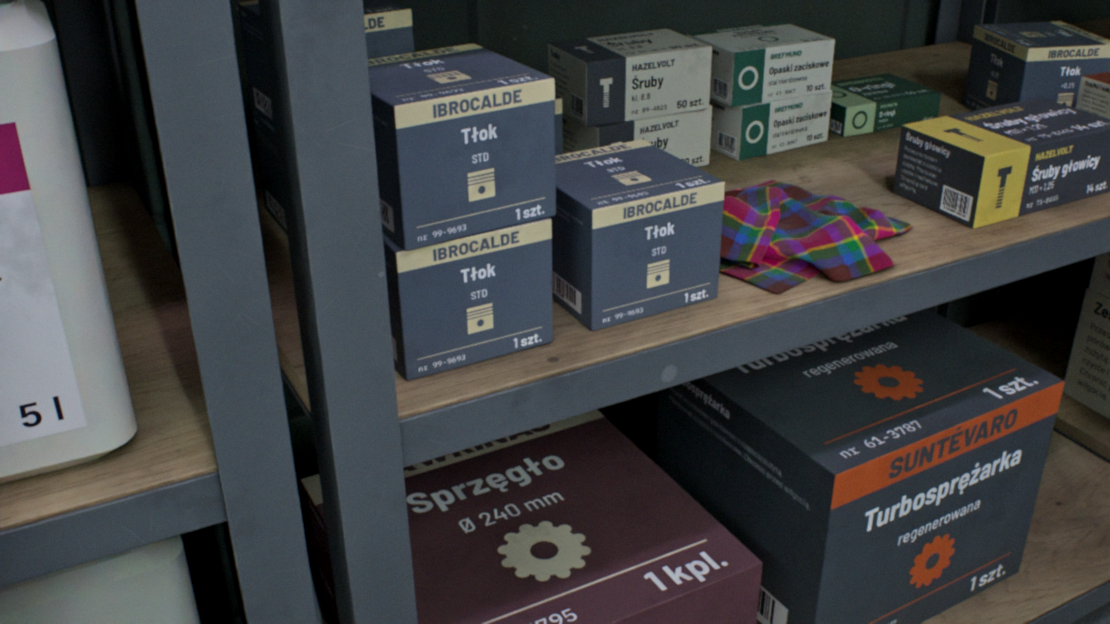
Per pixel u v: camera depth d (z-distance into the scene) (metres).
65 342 0.547
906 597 1.069
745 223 0.804
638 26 1.204
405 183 0.606
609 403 0.699
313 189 0.541
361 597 0.661
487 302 0.667
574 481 1.043
